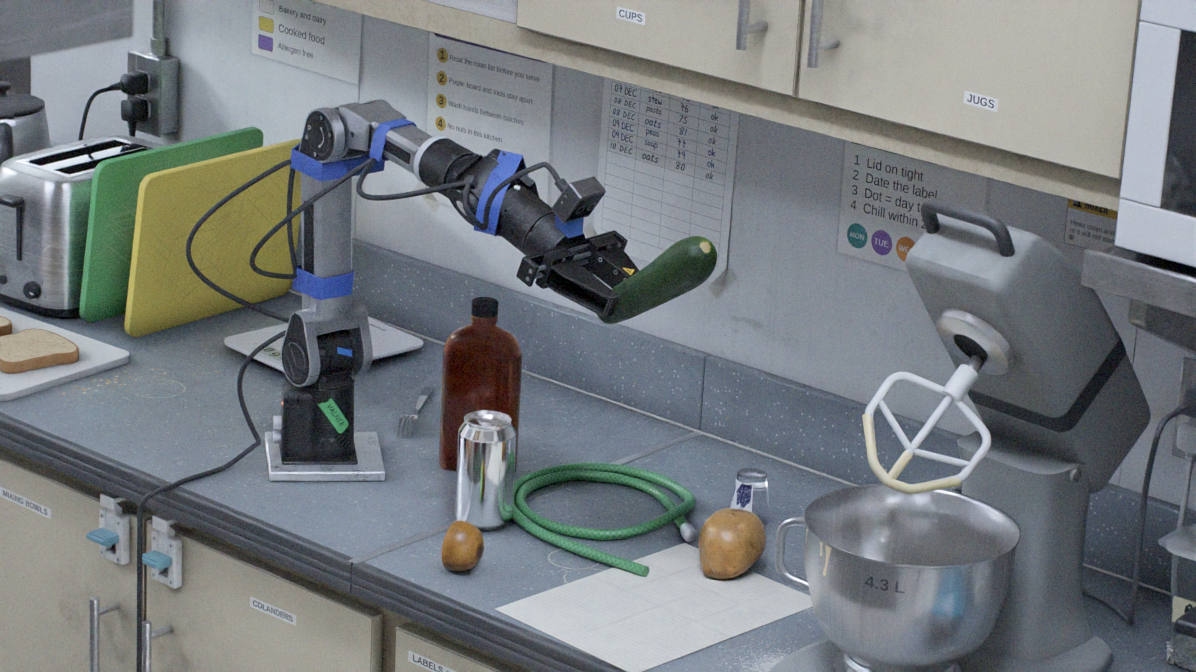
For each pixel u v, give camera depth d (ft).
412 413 12.700
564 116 12.932
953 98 10.251
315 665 11.649
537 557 11.382
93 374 12.989
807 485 12.208
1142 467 11.412
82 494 12.366
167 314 13.457
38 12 4.245
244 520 11.595
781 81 10.711
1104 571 11.511
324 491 11.885
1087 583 11.418
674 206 12.626
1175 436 11.131
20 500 12.646
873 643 9.979
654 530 11.686
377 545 11.411
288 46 13.935
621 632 10.780
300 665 11.707
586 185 10.736
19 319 13.495
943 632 9.934
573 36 11.300
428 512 11.739
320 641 11.600
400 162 11.320
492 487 11.511
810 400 12.280
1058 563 10.486
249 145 13.865
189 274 13.467
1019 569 10.456
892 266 11.961
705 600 11.080
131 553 12.240
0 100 14.252
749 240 12.416
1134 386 10.482
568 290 10.732
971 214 9.824
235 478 11.964
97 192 13.231
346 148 11.552
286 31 13.923
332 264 11.872
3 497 12.719
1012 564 10.068
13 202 13.452
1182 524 11.111
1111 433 10.459
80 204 13.495
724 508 11.356
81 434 12.324
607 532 11.547
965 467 10.018
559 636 10.722
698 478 12.218
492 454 11.467
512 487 11.591
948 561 10.474
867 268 12.055
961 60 10.198
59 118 15.130
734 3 10.774
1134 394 10.496
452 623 10.961
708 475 12.255
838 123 10.664
